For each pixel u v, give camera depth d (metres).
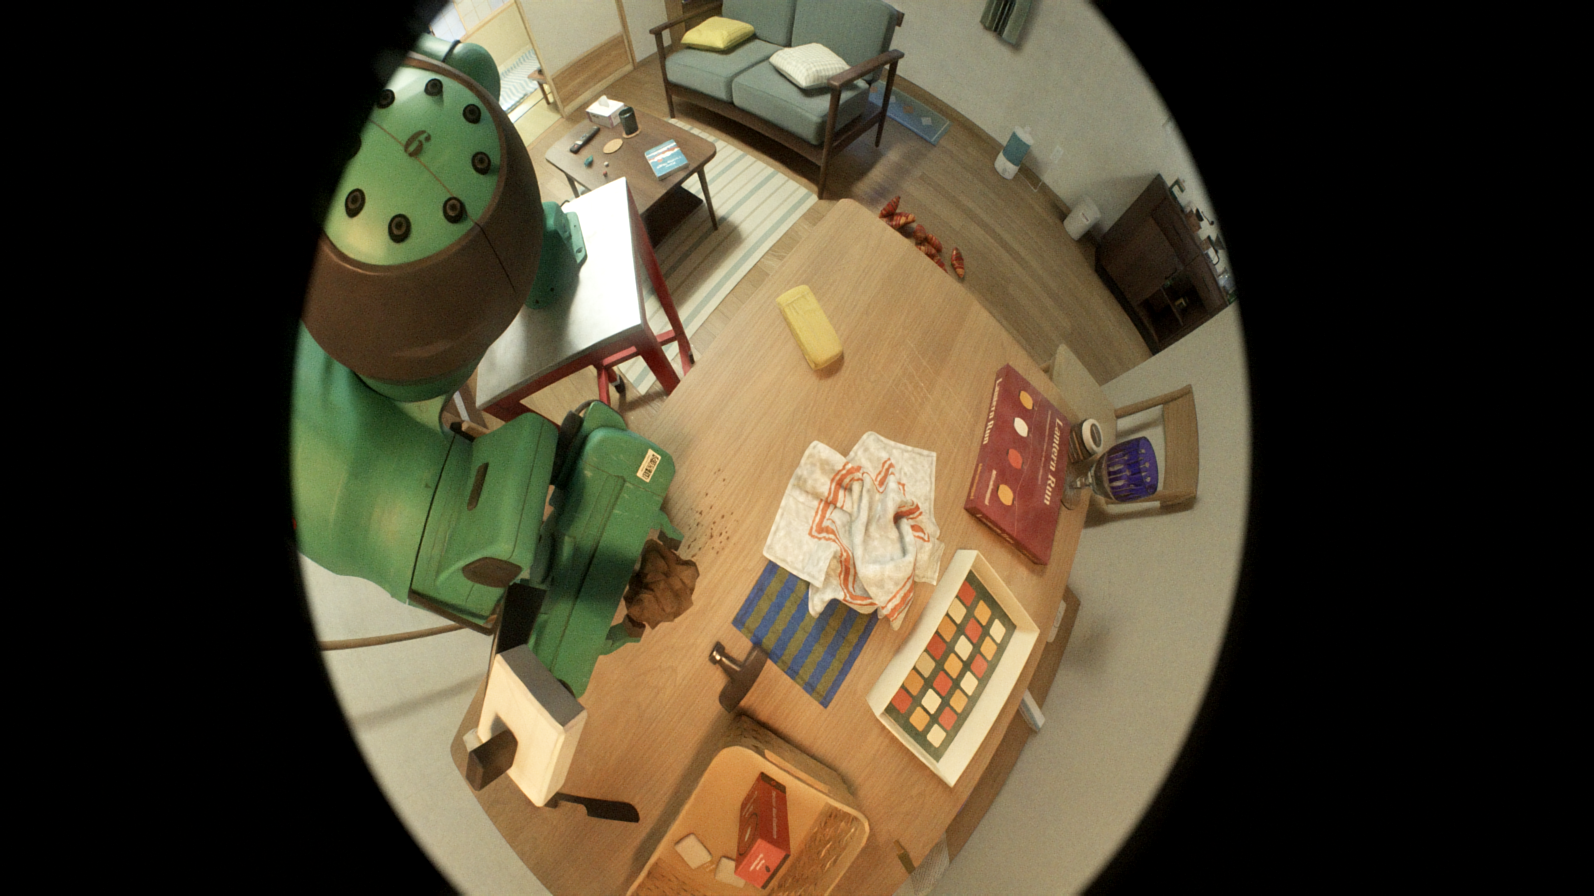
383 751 0.219
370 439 0.068
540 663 0.082
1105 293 1.502
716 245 1.414
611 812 0.312
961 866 0.481
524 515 0.102
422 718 0.379
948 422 0.471
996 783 0.543
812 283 0.527
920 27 1.489
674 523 0.428
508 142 0.061
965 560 0.386
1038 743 0.562
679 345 1.054
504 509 0.096
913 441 0.462
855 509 0.405
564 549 0.161
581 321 0.463
